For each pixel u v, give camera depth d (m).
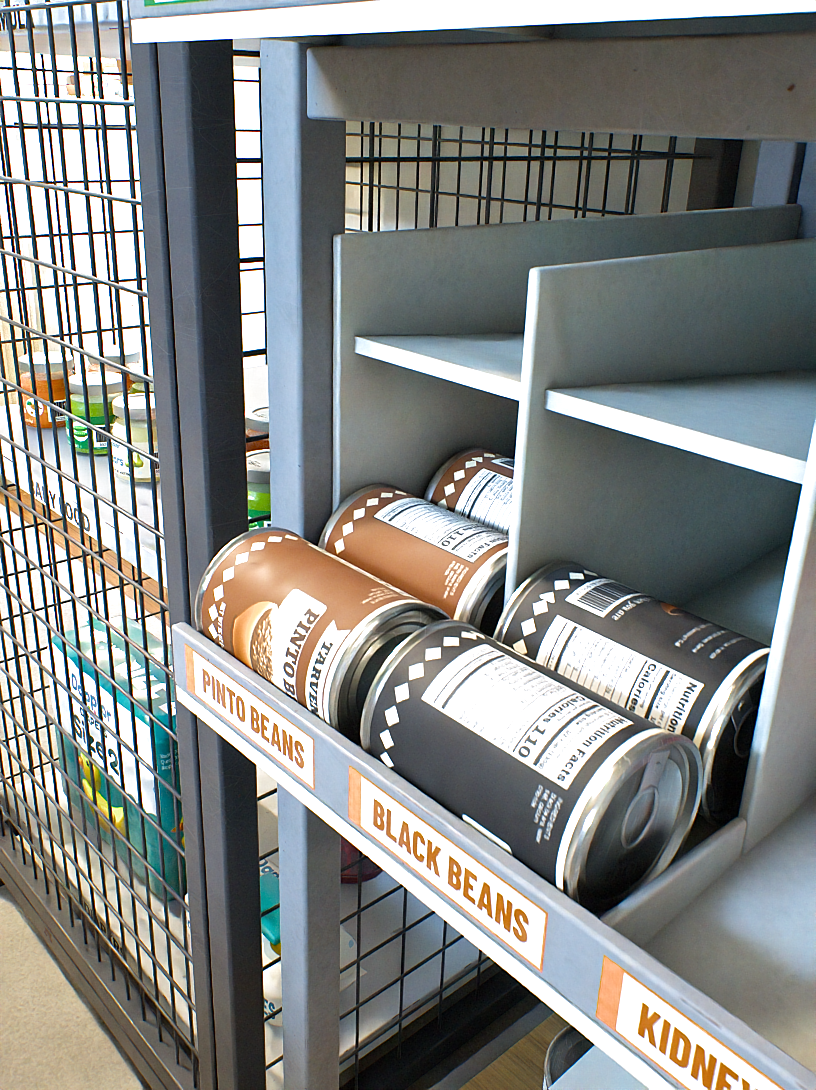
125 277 2.694
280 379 0.519
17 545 2.139
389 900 1.032
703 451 0.375
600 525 0.486
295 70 0.453
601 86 0.342
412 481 0.575
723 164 0.791
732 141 0.790
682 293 0.471
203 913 0.715
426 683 0.389
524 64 0.364
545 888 0.338
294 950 0.664
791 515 0.621
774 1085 0.278
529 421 0.426
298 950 0.660
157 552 0.656
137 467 0.824
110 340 2.721
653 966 0.309
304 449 0.523
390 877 1.063
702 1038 0.294
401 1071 0.899
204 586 0.489
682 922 0.366
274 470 0.544
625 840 0.356
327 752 0.416
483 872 0.355
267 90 0.471
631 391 0.444
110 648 0.759
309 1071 0.697
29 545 2.141
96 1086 0.974
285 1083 0.726
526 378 0.419
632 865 0.362
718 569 0.580
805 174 0.754
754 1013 0.332
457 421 0.584
